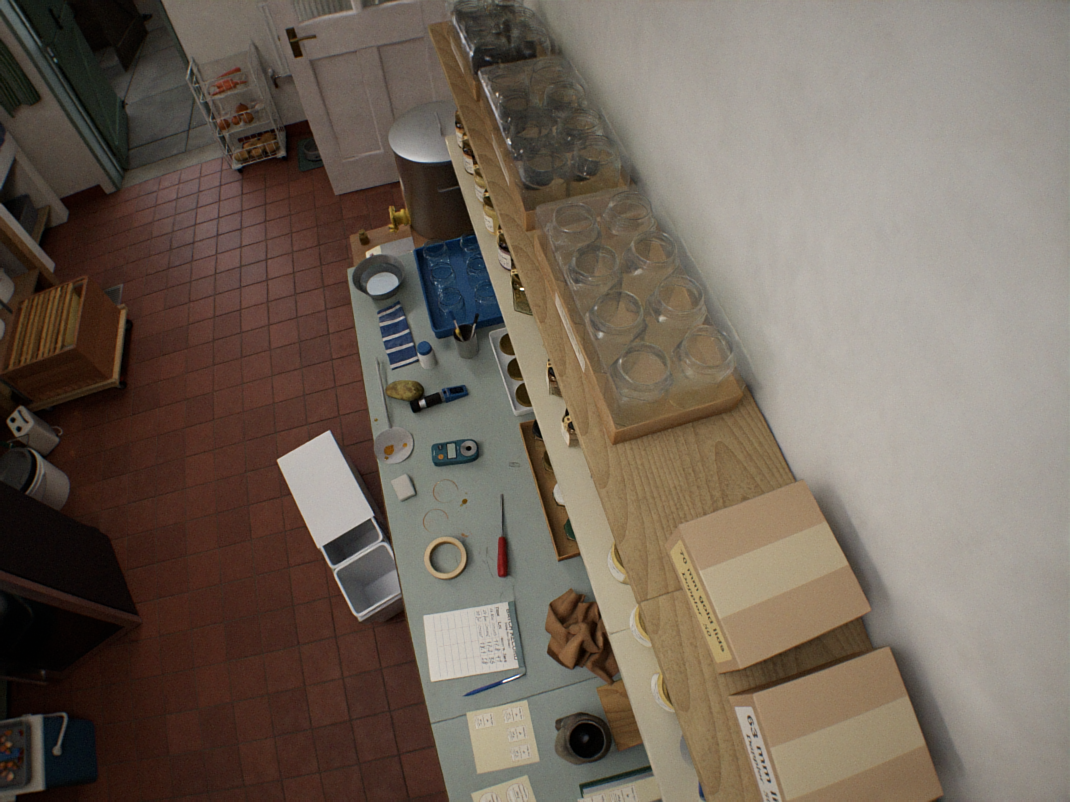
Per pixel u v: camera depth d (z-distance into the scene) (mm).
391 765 1891
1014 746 393
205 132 3693
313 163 3432
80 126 3001
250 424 2564
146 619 2137
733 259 698
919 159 381
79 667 2031
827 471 611
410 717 1972
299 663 2064
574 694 1206
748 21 522
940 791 437
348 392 2631
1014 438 359
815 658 576
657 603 612
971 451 403
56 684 1992
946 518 444
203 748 1906
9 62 2463
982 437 389
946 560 452
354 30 2465
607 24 850
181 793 1819
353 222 3163
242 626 2130
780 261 601
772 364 673
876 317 477
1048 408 326
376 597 2181
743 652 511
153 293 2982
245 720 1959
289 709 1982
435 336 1656
